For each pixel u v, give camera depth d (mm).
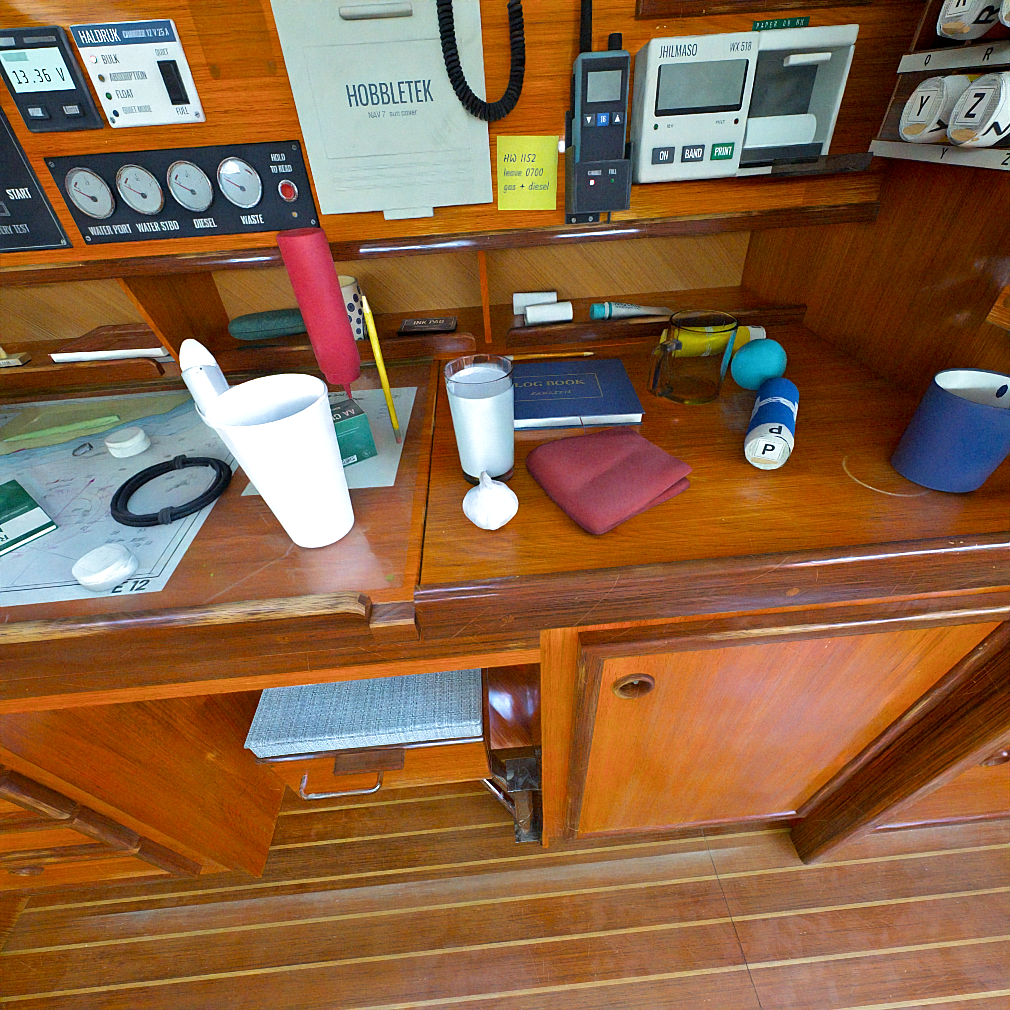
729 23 508
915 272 569
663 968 801
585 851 932
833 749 633
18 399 713
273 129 531
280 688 702
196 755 772
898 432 524
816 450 506
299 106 499
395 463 529
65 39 476
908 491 448
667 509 446
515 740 1089
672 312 844
